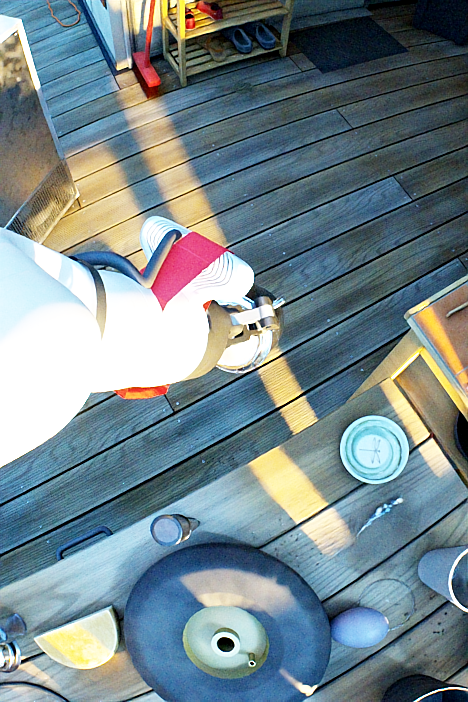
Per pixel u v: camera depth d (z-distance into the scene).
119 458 1.336
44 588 0.477
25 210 1.375
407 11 2.670
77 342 0.160
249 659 0.444
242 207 1.806
